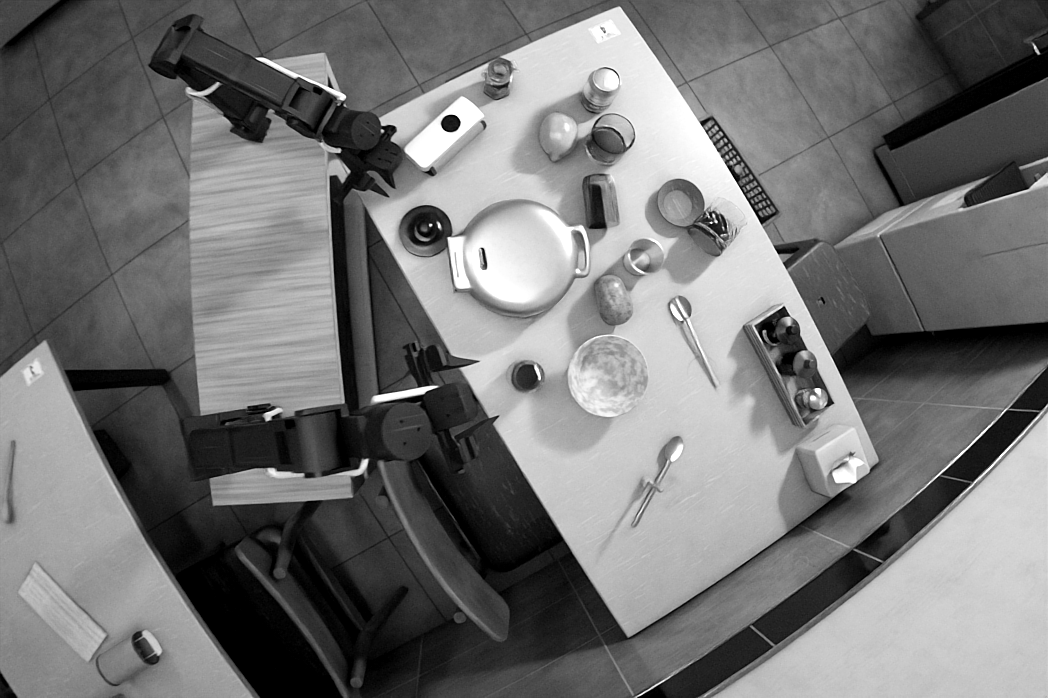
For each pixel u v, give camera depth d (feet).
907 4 7.515
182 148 6.379
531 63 4.376
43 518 3.870
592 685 4.010
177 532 6.279
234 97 3.445
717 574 4.442
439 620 6.589
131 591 3.948
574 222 4.381
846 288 5.635
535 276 4.048
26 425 3.875
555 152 4.216
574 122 4.221
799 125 7.204
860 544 3.787
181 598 4.004
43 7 5.757
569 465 4.338
